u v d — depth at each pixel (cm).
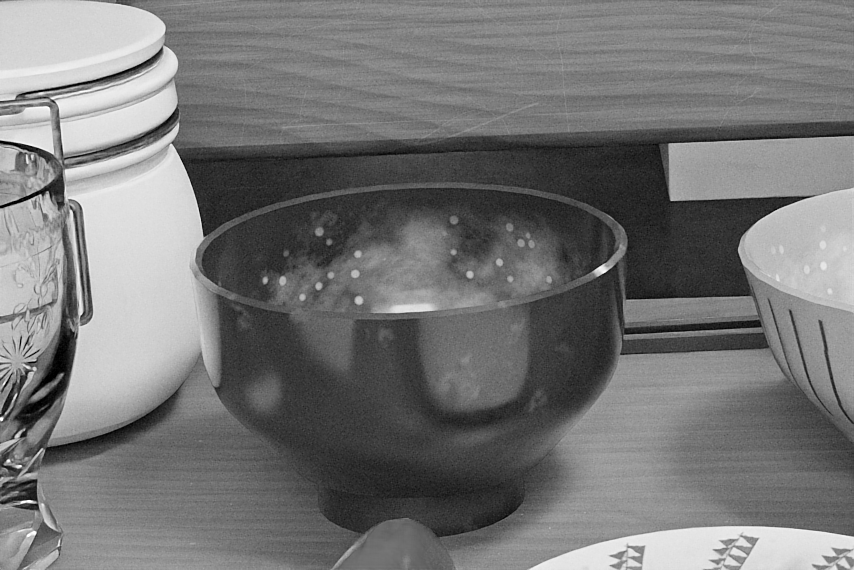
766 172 251.0
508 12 84.7
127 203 68.3
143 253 68.6
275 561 63.0
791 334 62.0
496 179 262.9
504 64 85.0
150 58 69.3
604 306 61.9
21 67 66.2
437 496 62.8
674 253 236.7
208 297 62.1
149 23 70.4
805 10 84.4
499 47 84.9
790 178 251.1
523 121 85.4
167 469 69.0
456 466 61.6
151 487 67.9
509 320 59.7
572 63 85.0
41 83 66.2
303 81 85.4
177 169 70.8
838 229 68.5
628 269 233.0
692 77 84.9
